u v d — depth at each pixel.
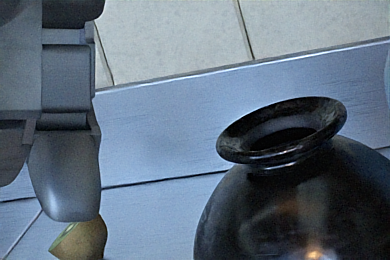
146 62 0.873
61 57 0.328
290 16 0.822
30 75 0.266
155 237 0.791
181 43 0.857
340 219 0.498
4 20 0.177
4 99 0.264
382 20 0.803
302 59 0.817
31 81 0.266
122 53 0.875
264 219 0.506
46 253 0.817
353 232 0.496
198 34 0.850
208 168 0.881
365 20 0.807
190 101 0.859
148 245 0.780
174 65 0.867
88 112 0.339
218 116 0.858
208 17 0.841
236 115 0.853
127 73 0.882
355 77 0.812
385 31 0.806
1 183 0.309
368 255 0.494
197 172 0.886
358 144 0.547
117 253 0.782
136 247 0.783
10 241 0.861
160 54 0.866
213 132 0.866
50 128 0.334
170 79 0.856
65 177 0.307
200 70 0.853
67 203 0.303
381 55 0.798
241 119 0.564
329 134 0.507
